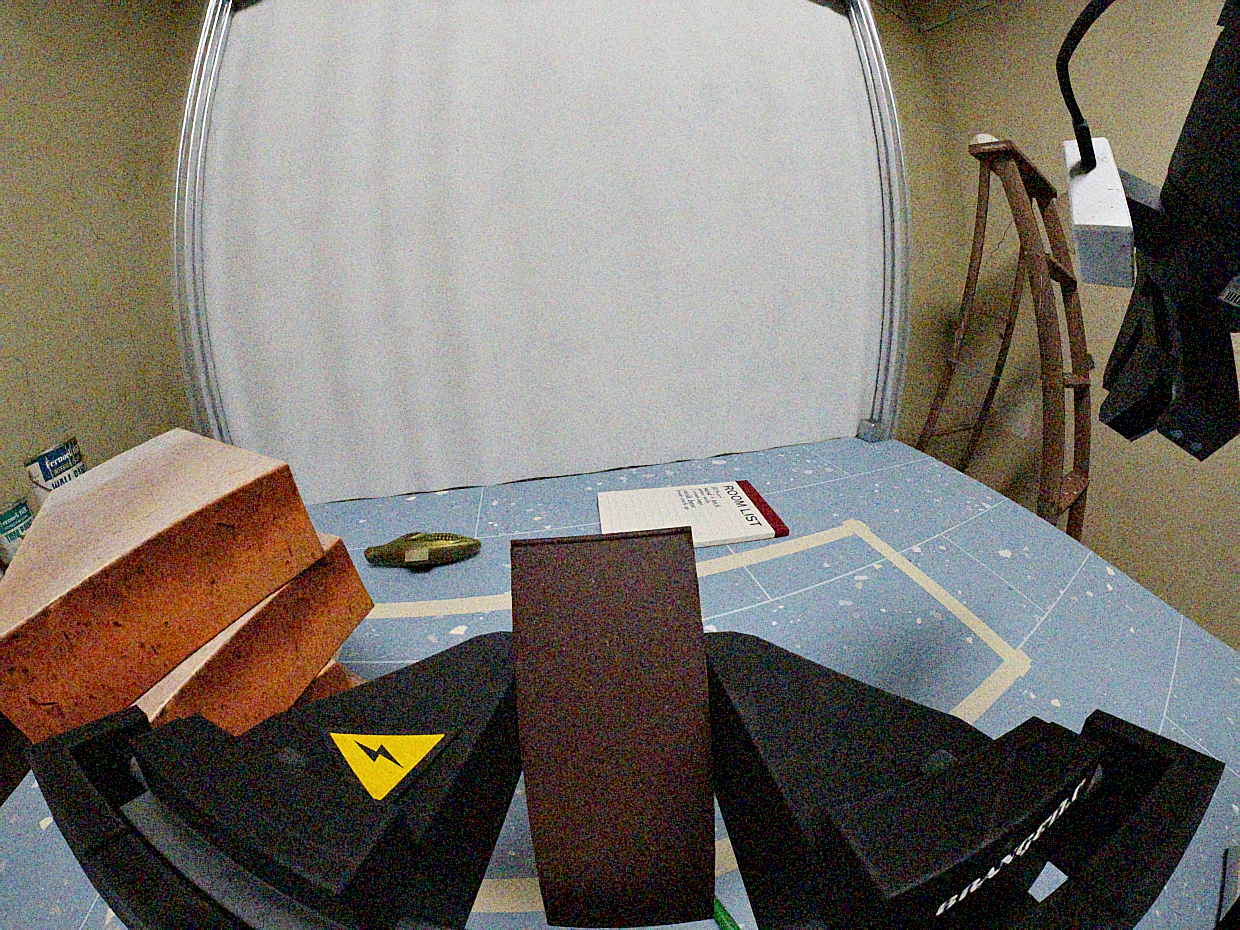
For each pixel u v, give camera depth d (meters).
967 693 0.172
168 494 0.089
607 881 0.050
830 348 0.593
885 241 0.536
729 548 0.392
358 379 0.466
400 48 0.305
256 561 0.100
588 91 0.390
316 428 0.475
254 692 0.085
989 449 1.179
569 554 0.080
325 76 0.293
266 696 0.089
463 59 0.336
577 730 0.065
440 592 0.343
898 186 0.464
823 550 0.370
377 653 0.266
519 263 0.466
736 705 0.056
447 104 0.360
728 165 0.462
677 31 0.362
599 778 0.061
